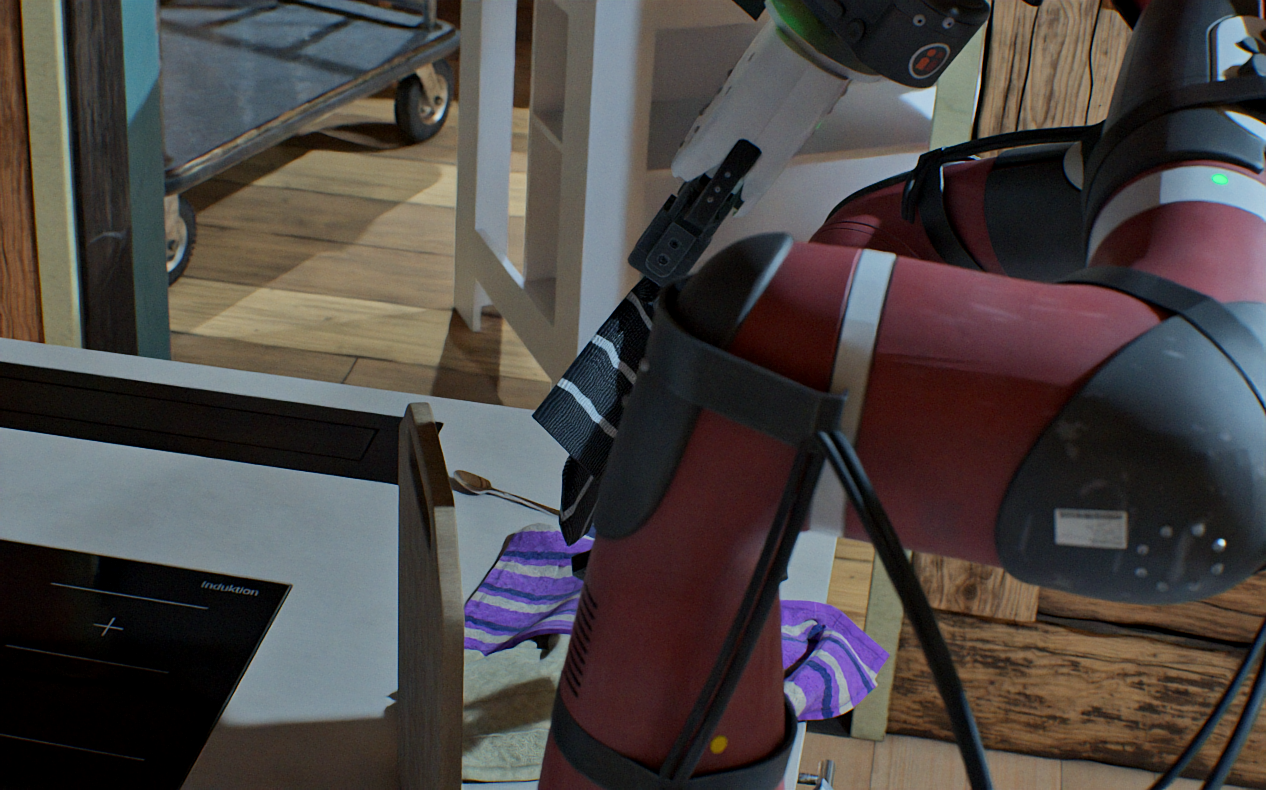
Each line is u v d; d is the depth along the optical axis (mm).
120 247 3146
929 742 3108
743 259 758
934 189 1240
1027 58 2604
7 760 1520
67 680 1608
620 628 780
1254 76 875
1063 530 724
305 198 4670
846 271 751
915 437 728
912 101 3876
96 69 2957
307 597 1727
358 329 4141
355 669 1646
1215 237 794
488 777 1535
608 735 795
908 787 3014
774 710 819
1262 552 730
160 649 1651
